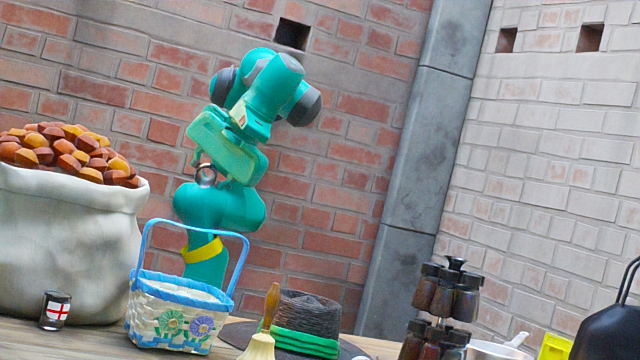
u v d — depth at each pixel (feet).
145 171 11.218
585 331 7.959
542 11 11.660
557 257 10.400
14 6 10.499
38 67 10.644
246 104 7.136
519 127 11.557
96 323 6.258
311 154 12.056
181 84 11.311
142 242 6.023
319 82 12.023
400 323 12.499
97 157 6.344
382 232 12.359
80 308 6.083
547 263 10.529
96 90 10.915
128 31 11.022
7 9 10.473
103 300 6.192
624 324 7.895
